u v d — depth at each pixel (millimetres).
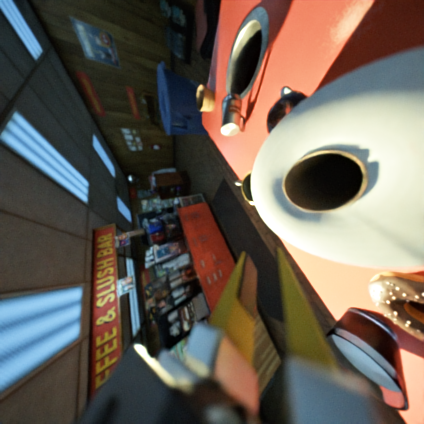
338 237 76
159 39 2449
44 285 995
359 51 169
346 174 191
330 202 98
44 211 1155
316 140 74
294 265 1210
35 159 1193
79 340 1158
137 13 2121
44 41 1853
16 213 928
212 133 568
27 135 1174
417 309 175
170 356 51
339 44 183
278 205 109
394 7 142
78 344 1148
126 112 3213
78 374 1078
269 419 2650
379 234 61
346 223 71
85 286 1417
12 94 1139
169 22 2329
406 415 210
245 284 65
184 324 1598
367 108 56
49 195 1253
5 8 1297
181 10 1672
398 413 780
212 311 1673
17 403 699
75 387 1030
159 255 1954
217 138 540
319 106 70
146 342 2065
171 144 4576
